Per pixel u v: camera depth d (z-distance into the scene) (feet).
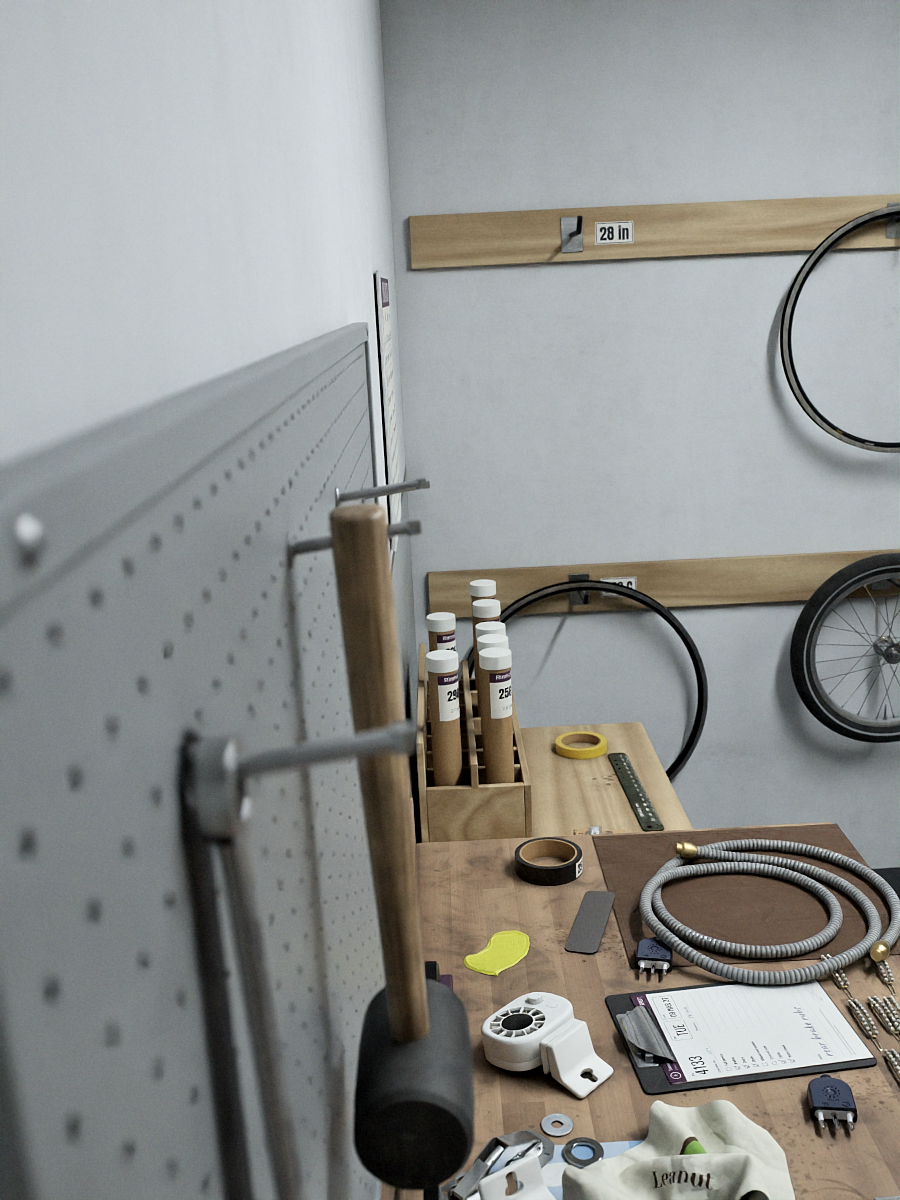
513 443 9.359
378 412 5.399
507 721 6.035
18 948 0.534
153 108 1.166
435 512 9.495
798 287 8.800
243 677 1.231
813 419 9.055
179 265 1.256
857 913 4.653
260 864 1.277
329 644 2.141
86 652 0.700
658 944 4.412
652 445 9.376
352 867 2.376
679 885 4.945
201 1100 0.937
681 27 8.583
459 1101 1.729
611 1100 3.662
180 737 0.932
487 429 9.328
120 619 0.777
